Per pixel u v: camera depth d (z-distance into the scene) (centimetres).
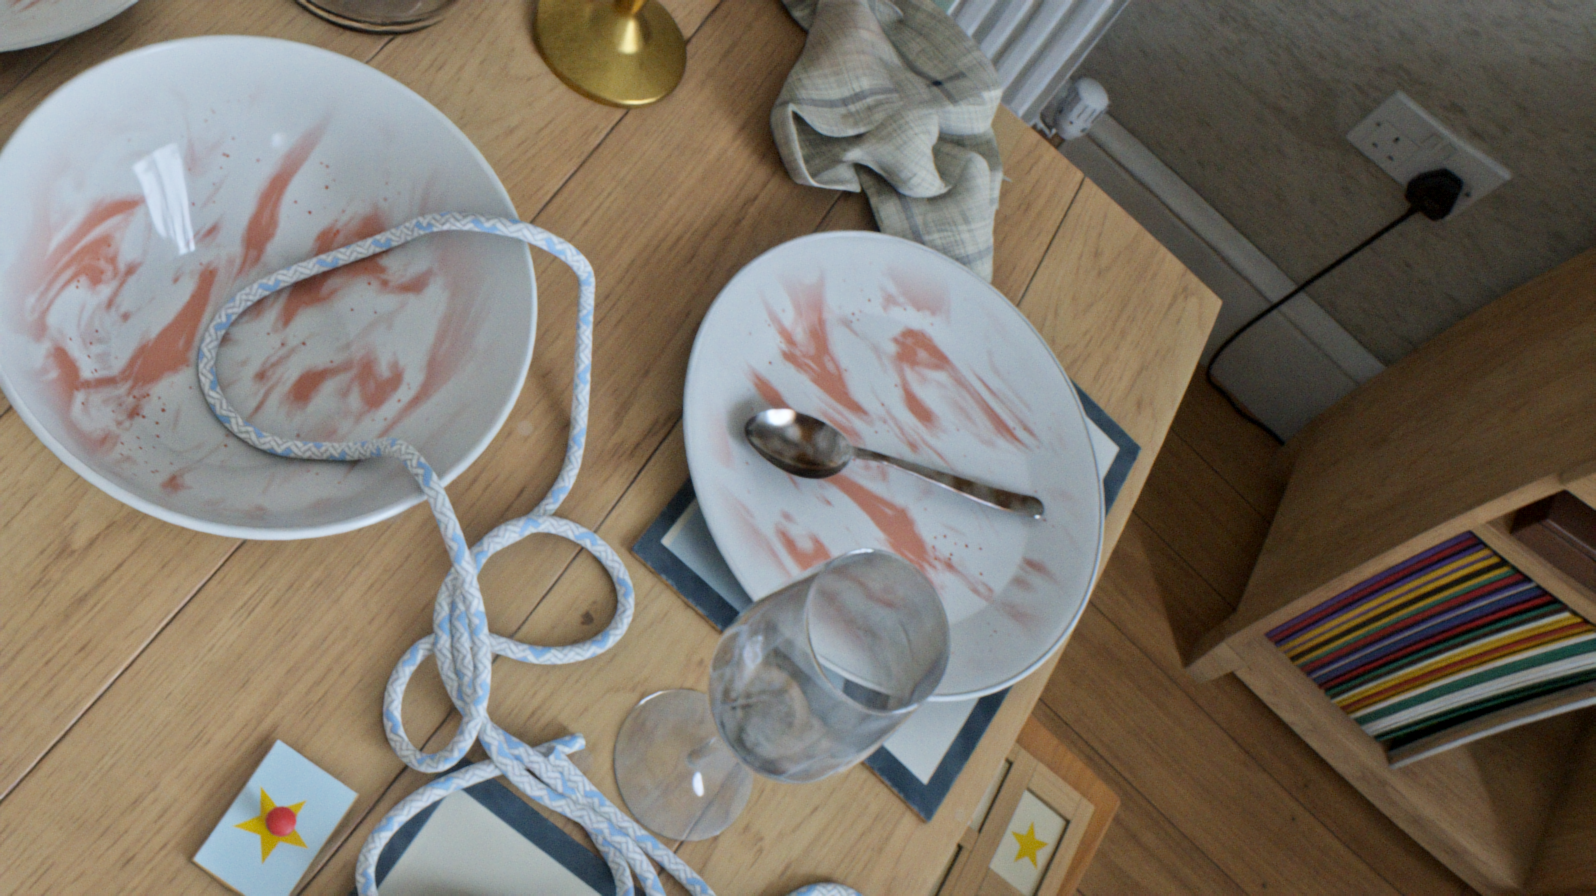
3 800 76.9
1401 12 133.1
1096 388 89.3
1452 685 137.3
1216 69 154.2
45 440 73.2
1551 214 134.7
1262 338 170.0
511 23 96.5
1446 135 136.6
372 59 94.7
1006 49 162.8
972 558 83.1
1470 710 137.3
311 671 80.1
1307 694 151.6
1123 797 157.3
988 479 85.0
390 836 76.1
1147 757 159.2
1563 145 130.0
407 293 84.2
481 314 80.2
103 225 84.8
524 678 80.5
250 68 83.3
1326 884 153.8
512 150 92.8
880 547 83.0
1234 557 169.7
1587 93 125.9
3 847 76.0
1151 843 155.3
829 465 83.8
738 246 91.3
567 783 77.4
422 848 76.4
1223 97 155.8
